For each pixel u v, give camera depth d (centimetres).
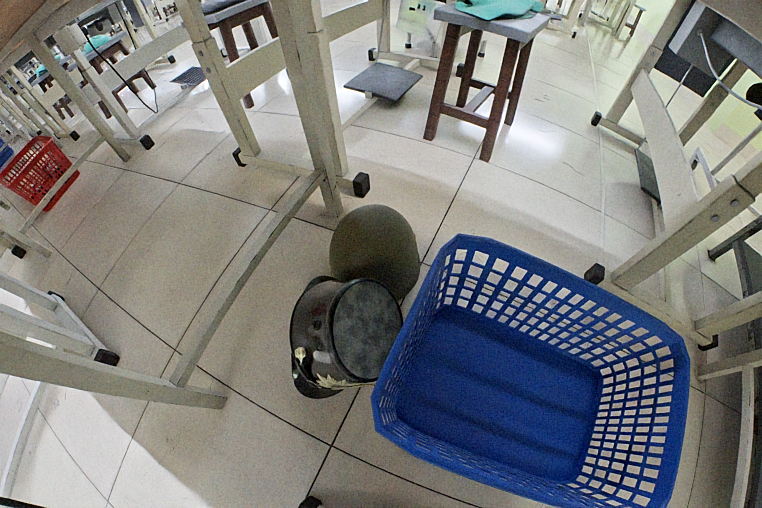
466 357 63.2
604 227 79.0
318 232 74.9
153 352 62.0
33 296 50.6
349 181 74.6
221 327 64.9
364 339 46.8
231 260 71.9
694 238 40.2
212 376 60.7
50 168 76.0
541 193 82.6
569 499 35.0
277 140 90.8
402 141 89.8
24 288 47.0
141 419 55.6
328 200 70.2
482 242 44.5
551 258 73.6
